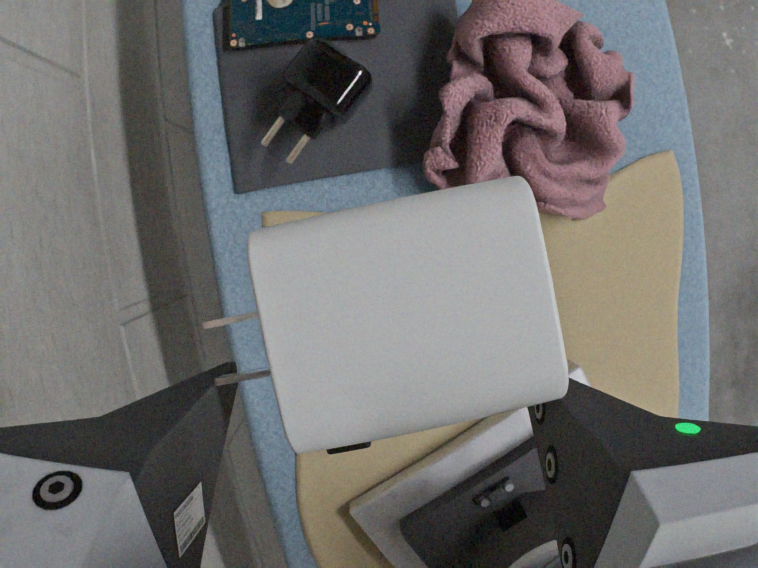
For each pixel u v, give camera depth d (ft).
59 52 1.080
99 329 1.205
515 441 1.139
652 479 0.221
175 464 0.279
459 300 0.314
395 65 1.063
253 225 1.100
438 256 0.314
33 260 0.944
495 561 0.965
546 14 0.904
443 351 0.314
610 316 1.179
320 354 0.314
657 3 1.088
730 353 4.357
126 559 0.205
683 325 1.201
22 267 0.900
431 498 1.145
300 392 0.314
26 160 0.938
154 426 0.280
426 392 0.314
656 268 1.173
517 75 0.957
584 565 0.271
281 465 1.176
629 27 1.093
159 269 1.688
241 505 2.087
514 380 0.315
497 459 1.142
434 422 0.322
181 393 0.340
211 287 2.275
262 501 2.431
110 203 1.361
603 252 1.158
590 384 1.139
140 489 0.230
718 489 0.210
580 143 1.076
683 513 0.199
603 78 1.015
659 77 1.114
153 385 1.483
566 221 1.142
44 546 0.171
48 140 1.033
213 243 1.105
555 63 1.021
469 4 1.065
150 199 1.677
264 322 0.313
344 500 1.190
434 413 0.317
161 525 0.250
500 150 0.984
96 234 1.254
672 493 0.211
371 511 1.139
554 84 1.057
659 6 1.089
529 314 0.315
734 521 0.200
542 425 0.373
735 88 4.022
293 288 0.314
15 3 0.864
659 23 1.095
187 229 2.046
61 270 1.057
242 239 1.102
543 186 1.020
